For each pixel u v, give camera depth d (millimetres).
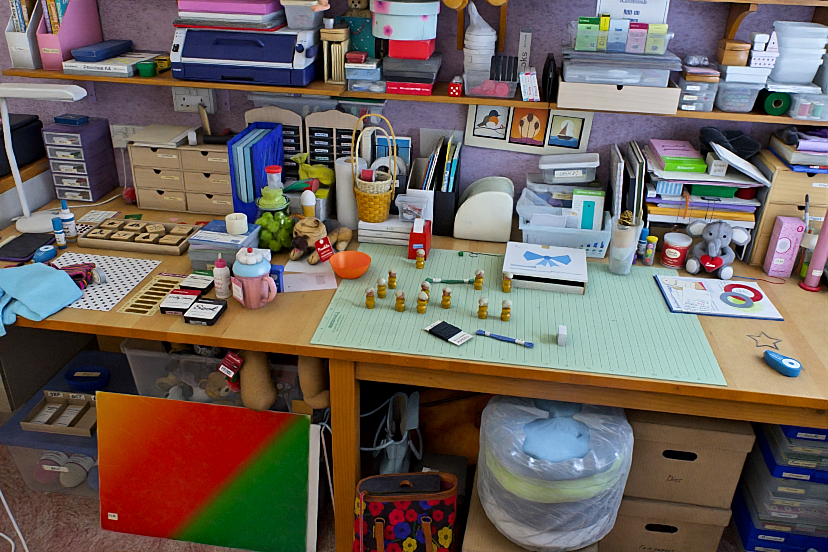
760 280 2054
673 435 1795
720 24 2086
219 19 2056
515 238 2277
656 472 1864
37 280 1814
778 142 2092
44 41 2136
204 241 1940
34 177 2408
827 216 1917
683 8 2081
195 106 2395
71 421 2128
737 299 1928
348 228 2294
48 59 2161
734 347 1719
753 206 2063
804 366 1652
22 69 2176
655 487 1887
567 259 2029
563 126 2273
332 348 1663
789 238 2023
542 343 1704
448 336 1700
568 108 2043
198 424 1976
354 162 2226
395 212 2287
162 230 2175
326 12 2229
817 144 1952
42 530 2082
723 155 1998
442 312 1825
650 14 1886
